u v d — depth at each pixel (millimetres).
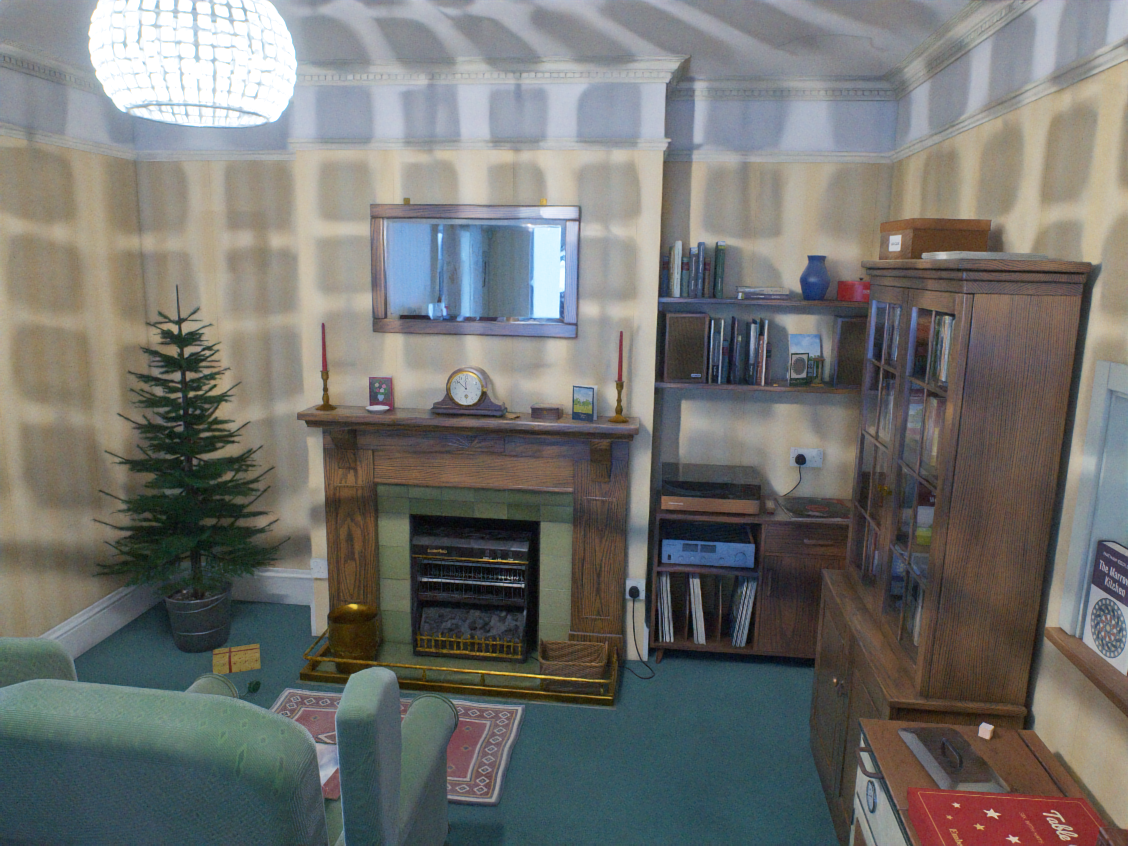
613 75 3304
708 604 4052
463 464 3669
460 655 3755
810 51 3093
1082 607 1862
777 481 3926
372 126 3484
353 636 3553
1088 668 1744
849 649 2556
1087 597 1856
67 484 3631
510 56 3269
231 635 3961
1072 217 1985
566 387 3597
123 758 1355
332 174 3544
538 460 3623
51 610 3558
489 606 3847
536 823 2671
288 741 1405
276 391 4148
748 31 2849
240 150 3909
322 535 3874
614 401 3583
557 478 3629
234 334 4117
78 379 3675
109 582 3945
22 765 1392
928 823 1513
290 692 3432
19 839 1469
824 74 3456
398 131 3475
